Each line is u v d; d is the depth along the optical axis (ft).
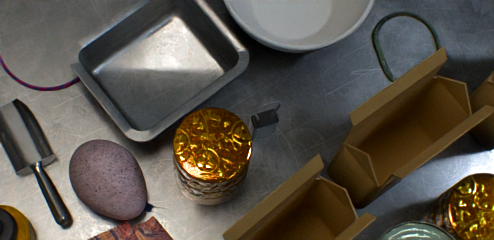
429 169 2.841
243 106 2.868
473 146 2.867
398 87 2.376
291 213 2.772
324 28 2.899
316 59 2.920
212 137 2.522
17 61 2.874
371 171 2.427
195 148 2.512
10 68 2.867
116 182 2.598
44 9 2.924
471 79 2.926
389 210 2.801
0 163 2.786
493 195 2.515
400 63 2.929
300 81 2.898
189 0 2.805
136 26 2.843
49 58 2.881
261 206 2.265
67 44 2.896
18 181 2.774
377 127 2.751
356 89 2.900
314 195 2.640
